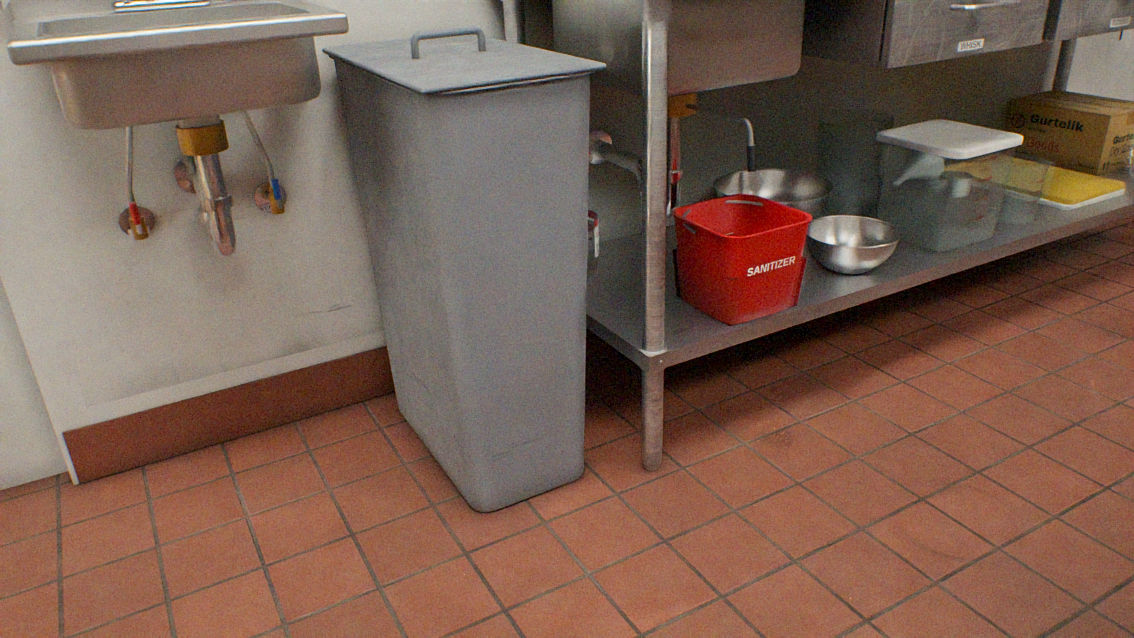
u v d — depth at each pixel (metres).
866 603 1.291
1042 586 1.309
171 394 1.680
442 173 1.225
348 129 1.577
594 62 1.279
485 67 1.275
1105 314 2.145
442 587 1.357
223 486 1.626
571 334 1.452
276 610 1.325
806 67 2.194
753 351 2.038
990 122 2.651
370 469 1.658
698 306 1.649
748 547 1.414
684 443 1.697
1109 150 2.325
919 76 2.416
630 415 1.800
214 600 1.350
